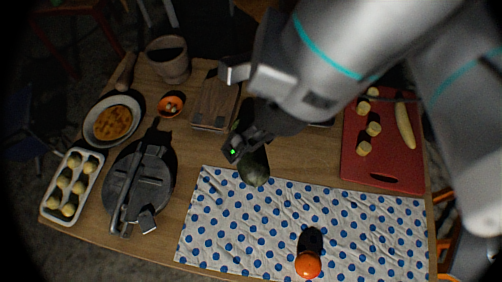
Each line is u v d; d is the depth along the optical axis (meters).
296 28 0.182
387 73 1.812
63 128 1.557
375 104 0.770
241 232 0.590
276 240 0.581
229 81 0.283
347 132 0.718
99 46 1.966
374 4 0.132
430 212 0.610
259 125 0.285
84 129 0.711
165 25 2.083
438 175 1.404
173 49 0.810
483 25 0.126
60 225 0.584
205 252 0.566
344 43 0.158
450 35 0.144
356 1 0.137
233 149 0.296
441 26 0.134
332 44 0.163
